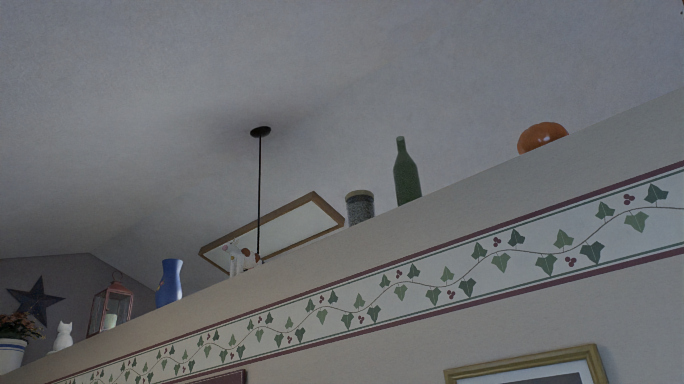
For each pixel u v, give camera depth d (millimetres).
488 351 964
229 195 3242
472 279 1038
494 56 2226
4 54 1556
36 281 3678
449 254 1097
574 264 911
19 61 1606
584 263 900
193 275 4083
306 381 1253
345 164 2870
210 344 1578
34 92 1786
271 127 2670
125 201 3141
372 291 1208
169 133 2397
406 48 2248
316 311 1312
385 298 1174
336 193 3068
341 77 2340
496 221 1047
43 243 3495
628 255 856
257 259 1706
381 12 1914
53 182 2565
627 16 2012
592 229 911
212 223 3502
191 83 2019
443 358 1022
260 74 2104
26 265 3666
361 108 2553
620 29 2054
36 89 1772
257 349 1419
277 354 1356
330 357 1226
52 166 2387
